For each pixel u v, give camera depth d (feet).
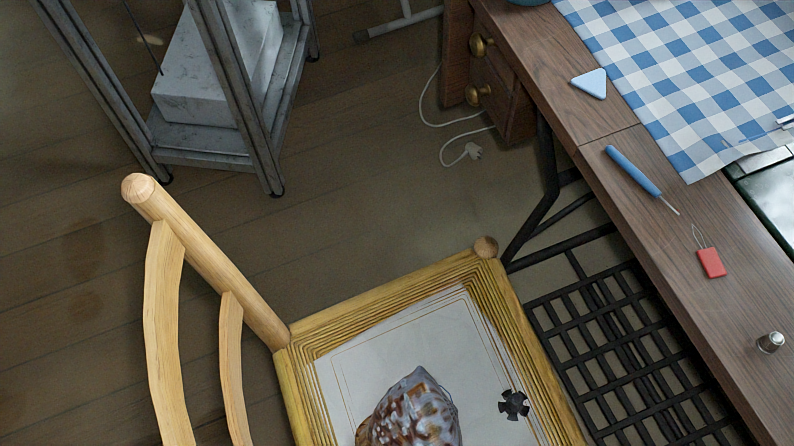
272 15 4.919
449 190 5.106
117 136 5.434
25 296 4.784
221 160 4.748
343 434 2.830
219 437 4.280
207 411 4.360
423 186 5.129
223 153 4.754
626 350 4.173
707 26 2.523
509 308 3.071
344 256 4.865
